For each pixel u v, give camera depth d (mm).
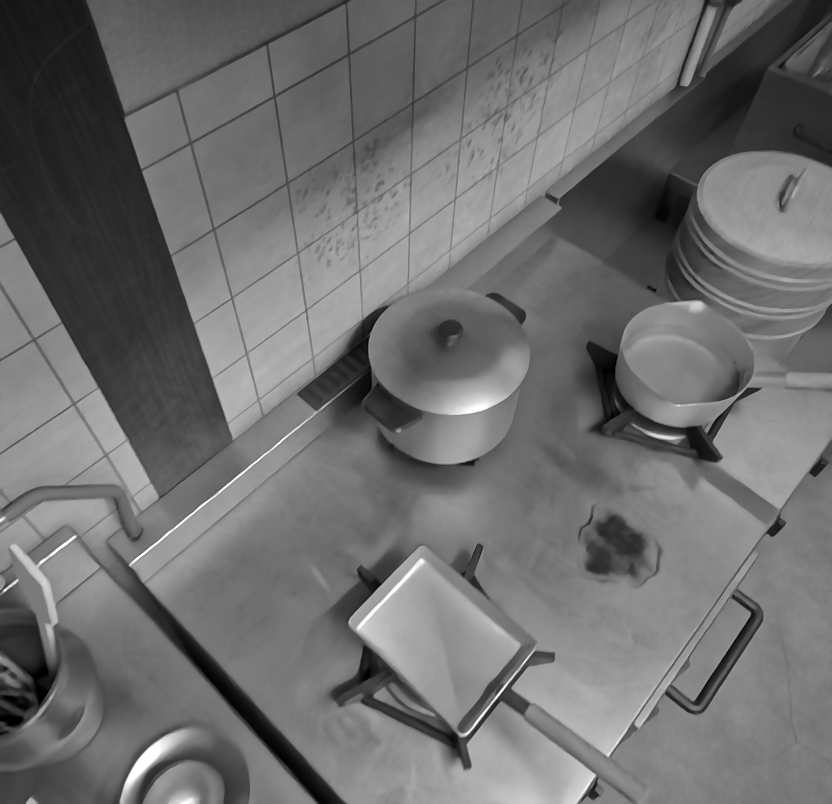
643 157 1524
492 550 994
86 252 655
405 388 920
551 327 1222
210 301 814
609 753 858
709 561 994
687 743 1616
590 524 1020
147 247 703
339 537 999
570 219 1414
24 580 660
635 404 1060
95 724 789
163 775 750
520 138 1141
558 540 1005
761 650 1733
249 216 784
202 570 969
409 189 986
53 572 849
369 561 980
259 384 982
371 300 1077
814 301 1301
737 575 1017
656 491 1052
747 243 1249
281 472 1054
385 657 865
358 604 947
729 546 1007
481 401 913
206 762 791
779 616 1780
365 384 1106
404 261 1085
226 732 814
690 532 1017
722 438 1105
